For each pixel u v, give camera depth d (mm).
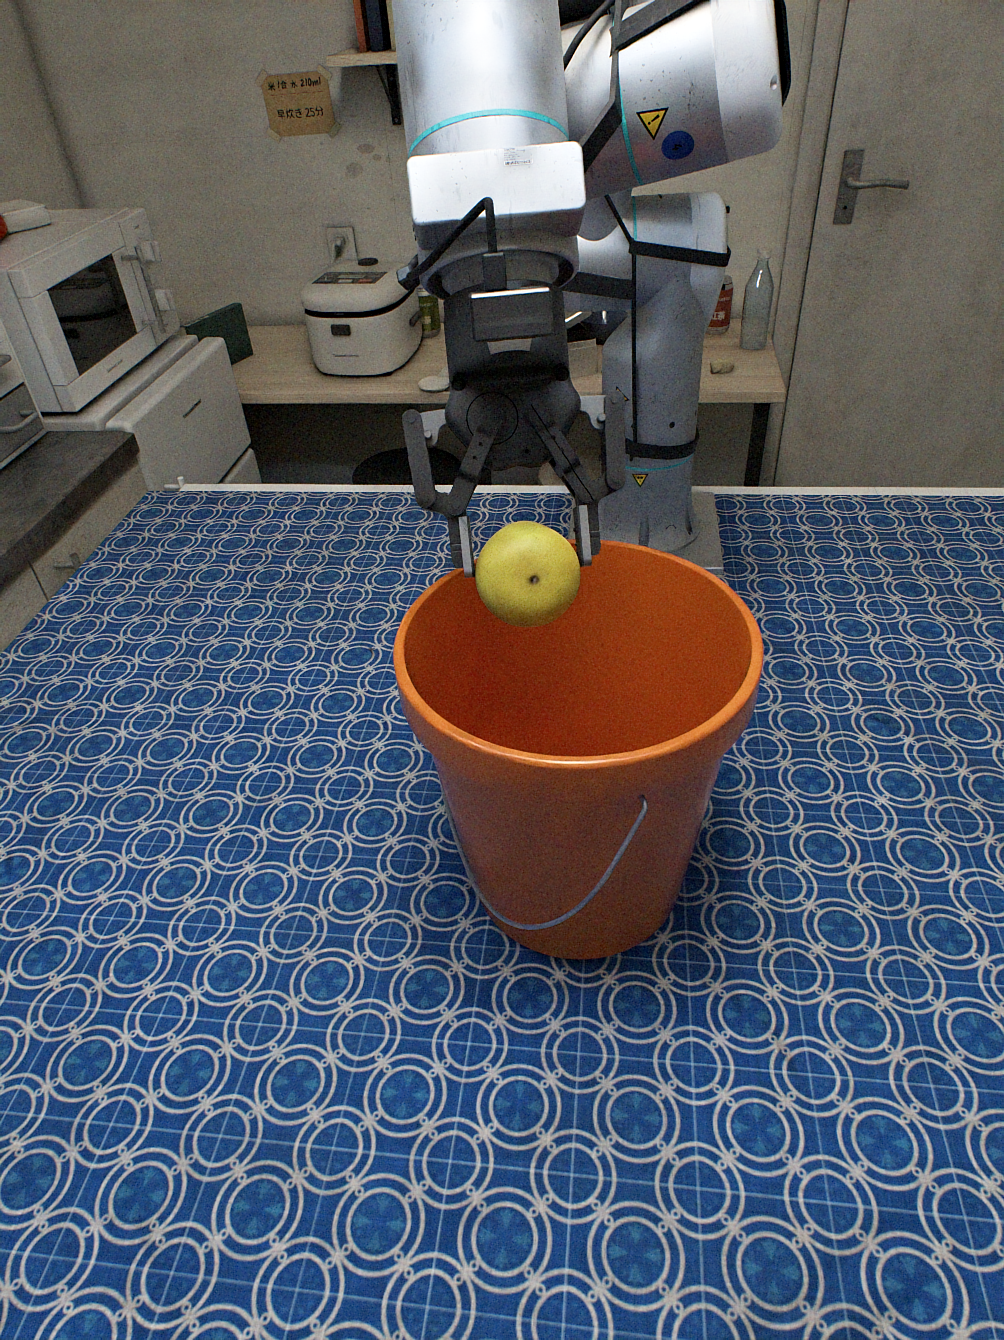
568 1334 528
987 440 2287
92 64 2012
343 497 1381
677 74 521
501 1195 589
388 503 1357
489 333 444
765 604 1094
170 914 783
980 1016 666
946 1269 542
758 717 936
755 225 2037
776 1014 677
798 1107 622
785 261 2064
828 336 2175
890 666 988
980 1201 570
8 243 1536
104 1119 645
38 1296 560
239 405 1960
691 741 528
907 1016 669
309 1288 554
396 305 1953
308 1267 563
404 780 895
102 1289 561
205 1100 651
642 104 534
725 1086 637
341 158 2066
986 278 2043
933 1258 547
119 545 1305
